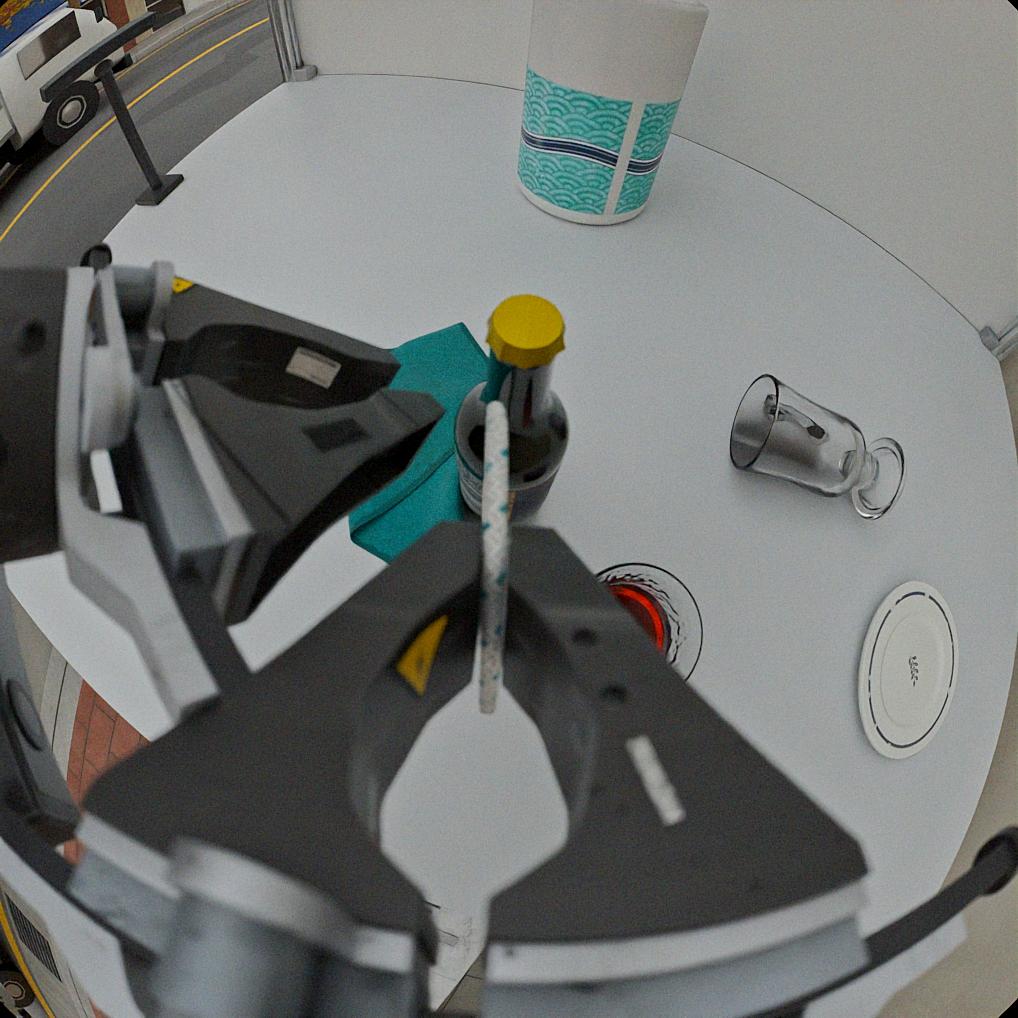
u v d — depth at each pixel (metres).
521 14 0.388
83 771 0.816
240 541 0.064
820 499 0.354
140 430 0.064
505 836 0.272
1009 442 0.406
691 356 0.385
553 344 0.147
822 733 0.297
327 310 0.380
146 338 0.079
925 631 0.315
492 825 0.274
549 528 0.099
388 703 0.064
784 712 0.303
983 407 0.415
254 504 0.068
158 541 0.060
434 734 0.291
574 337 0.382
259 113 0.503
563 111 0.302
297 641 0.063
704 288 0.411
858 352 0.408
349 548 0.324
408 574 0.081
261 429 0.082
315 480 0.081
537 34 0.248
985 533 0.359
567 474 0.347
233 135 0.483
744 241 0.440
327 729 0.050
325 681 0.057
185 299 0.096
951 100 0.189
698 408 0.370
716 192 0.466
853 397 0.389
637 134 0.311
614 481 0.348
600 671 0.062
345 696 0.055
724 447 0.361
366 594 0.075
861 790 0.281
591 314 0.391
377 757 0.062
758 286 0.420
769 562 0.336
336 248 0.403
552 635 0.071
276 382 0.126
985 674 0.310
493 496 0.096
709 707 0.056
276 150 0.462
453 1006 0.718
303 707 0.053
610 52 0.232
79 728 0.856
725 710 0.303
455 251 0.405
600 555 0.331
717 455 0.359
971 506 0.367
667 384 0.374
